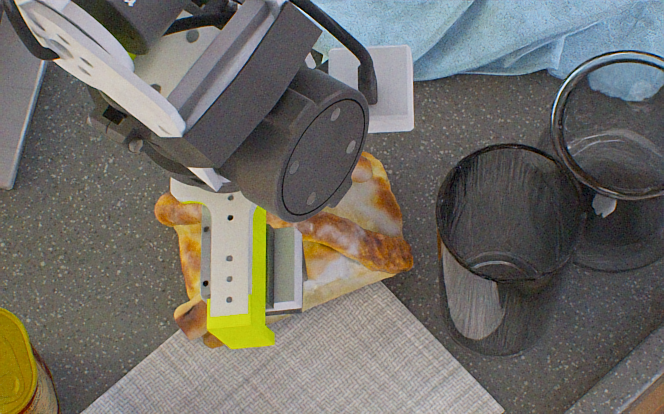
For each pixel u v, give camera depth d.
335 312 1.016
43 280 1.029
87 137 1.053
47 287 1.027
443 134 1.047
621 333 1.009
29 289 1.027
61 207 1.041
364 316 1.015
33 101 1.053
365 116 0.827
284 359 1.009
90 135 1.054
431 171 1.041
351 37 0.821
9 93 1.053
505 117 1.049
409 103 0.860
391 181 1.040
